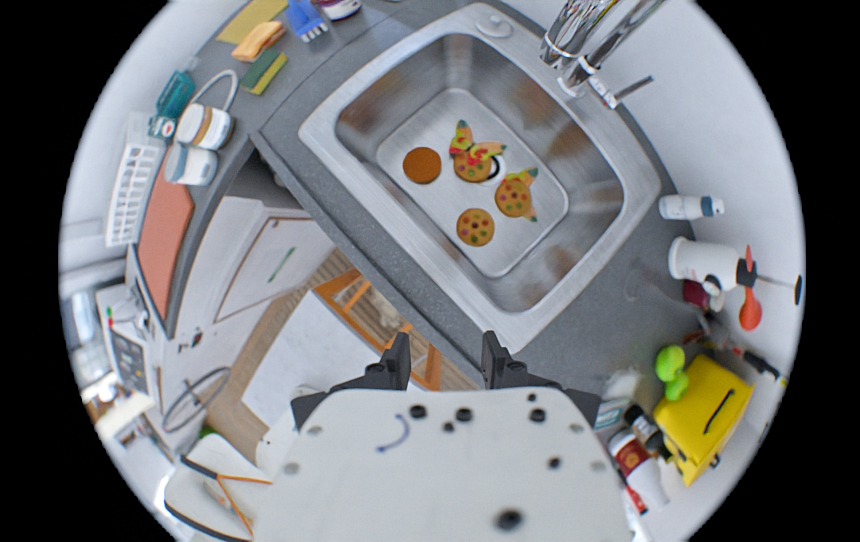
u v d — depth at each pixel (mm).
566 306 336
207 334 792
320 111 307
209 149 324
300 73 298
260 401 448
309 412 87
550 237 480
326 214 324
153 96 222
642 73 181
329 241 1126
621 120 281
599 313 339
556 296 336
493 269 527
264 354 1429
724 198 170
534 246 511
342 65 295
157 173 336
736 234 167
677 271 300
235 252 506
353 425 64
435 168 482
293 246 811
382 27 278
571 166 404
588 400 85
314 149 317
